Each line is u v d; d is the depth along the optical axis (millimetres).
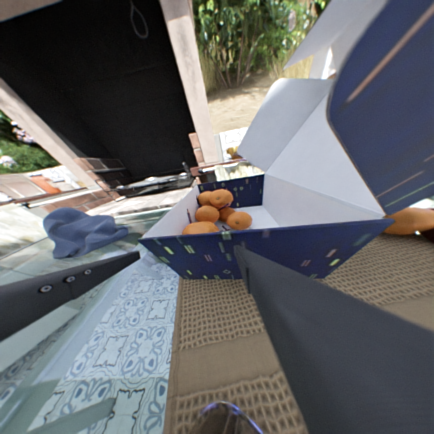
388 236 190
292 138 245
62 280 52
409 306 113
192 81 547
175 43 475
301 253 108
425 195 64
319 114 194
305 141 197
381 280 137
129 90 808
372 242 185
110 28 646
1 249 689
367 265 155
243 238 96
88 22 631
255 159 289
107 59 715
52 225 318
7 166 1194
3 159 1086
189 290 166
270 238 94
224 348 110
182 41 473
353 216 98
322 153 151
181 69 521
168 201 589
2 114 1049
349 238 89
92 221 369
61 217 362
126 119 911
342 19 130
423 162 51
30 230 598
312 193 142
